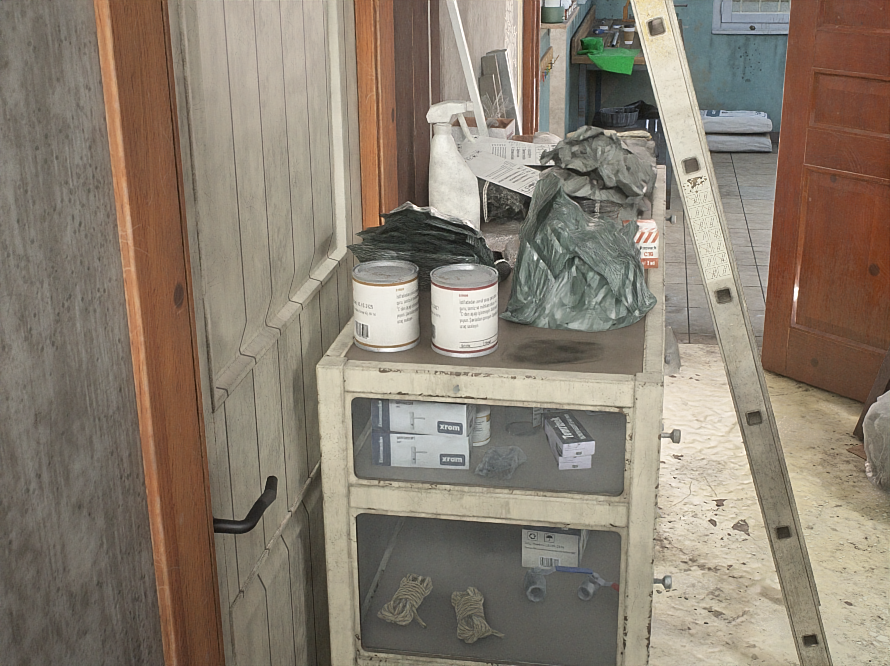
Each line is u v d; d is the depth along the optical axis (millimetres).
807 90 4157
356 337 1830
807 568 2677
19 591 972
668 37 2345
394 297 1780
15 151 934
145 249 1149
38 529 998
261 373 1635
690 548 3364
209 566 1362
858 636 2962
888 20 3876
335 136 1979
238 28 1490
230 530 1424
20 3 931
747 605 3095
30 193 959
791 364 4473
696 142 2404
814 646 2739
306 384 1856
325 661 2063
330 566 1868
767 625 3011
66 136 1014
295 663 1879
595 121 8237
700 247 2474
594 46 6686
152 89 1147
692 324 5072
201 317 1404
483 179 2494
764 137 8224
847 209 4145
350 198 2070
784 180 4313
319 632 2014
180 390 1252
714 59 8465
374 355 1795
